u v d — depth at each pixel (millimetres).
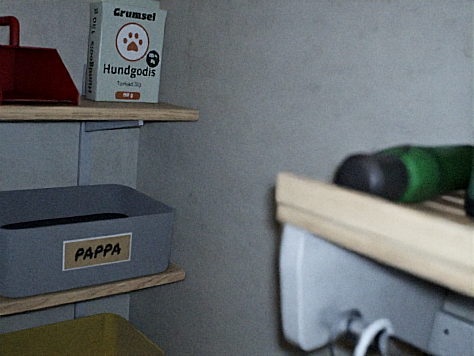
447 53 604
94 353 1158
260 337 881
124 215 1028
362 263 472
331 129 747
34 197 999
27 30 942
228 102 916
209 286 982
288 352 831
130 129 1132
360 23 699
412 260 334
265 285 866
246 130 884
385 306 519
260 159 862
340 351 749
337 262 446
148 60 949
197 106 984
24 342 1041
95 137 1082
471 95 585
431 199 492
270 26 829
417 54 636
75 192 1054
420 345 600
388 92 672
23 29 936
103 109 807
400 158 425
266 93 844
